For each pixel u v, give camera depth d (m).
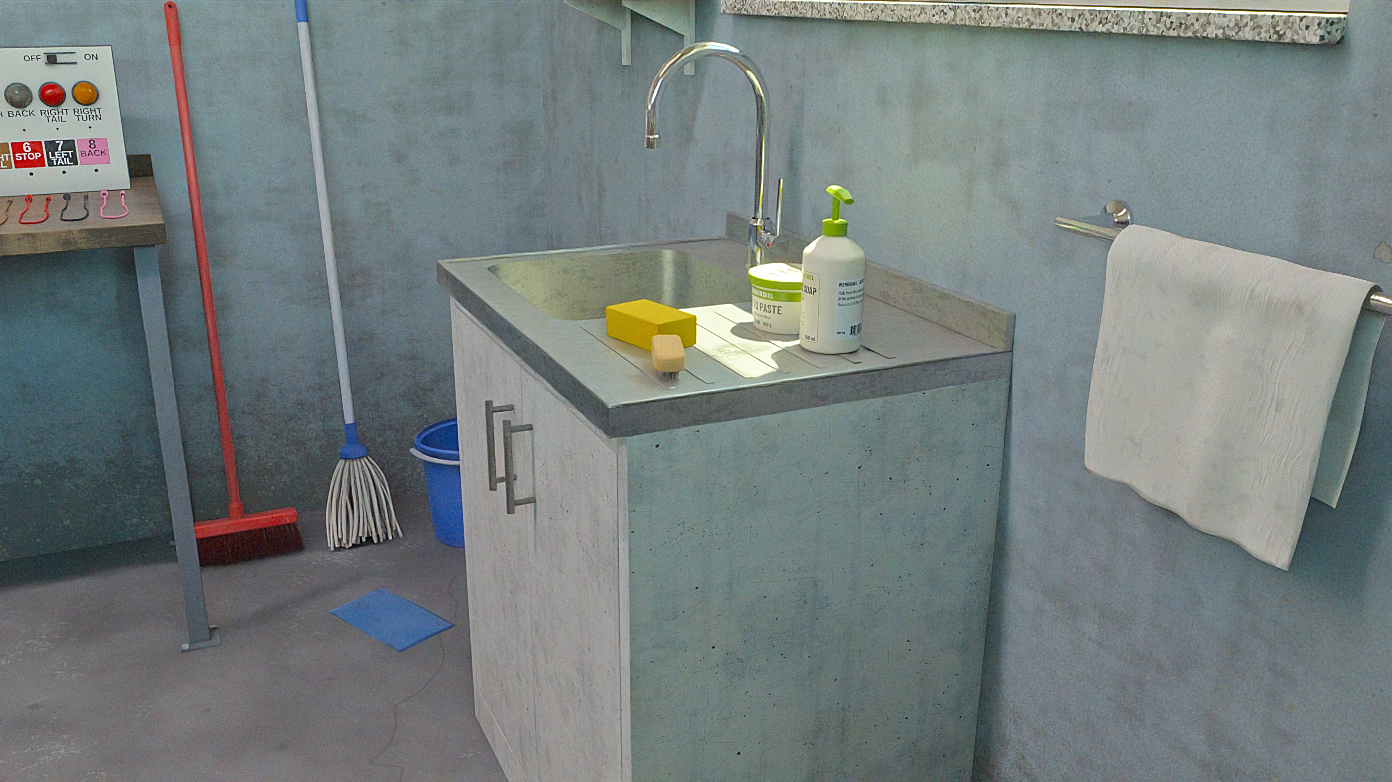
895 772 1.666
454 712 2.297
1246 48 1.153
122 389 2.884
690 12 2.231
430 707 2.312
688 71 2.267
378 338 3.113
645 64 2.477
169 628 2.586
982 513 1.591
